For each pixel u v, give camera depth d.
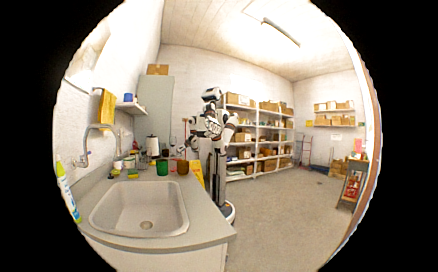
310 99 3.444
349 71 1.640
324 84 2.783
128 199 0.481
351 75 1.618
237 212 1.555
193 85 2.604
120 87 0.738
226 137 0.916
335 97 2.479
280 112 3.156
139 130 1.256
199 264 0.228
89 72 0.270
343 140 2.334
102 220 0.218
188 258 0.214
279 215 1.367
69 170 0.189
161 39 2.016
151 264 0.170
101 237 0.121
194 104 2.648
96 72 0.345
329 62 1.960
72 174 0.207
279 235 0.980
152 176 0.635
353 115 1.916
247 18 1.464
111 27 0.255
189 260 0.215
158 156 1.092
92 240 0.090
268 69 3.460
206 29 1.866
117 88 0.684
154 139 1.073
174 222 0.432
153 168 0.784
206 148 2.826
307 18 0.904
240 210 1.602
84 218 0.134
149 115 1.293
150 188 0.538
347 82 1.881
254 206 1.685
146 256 0.168
